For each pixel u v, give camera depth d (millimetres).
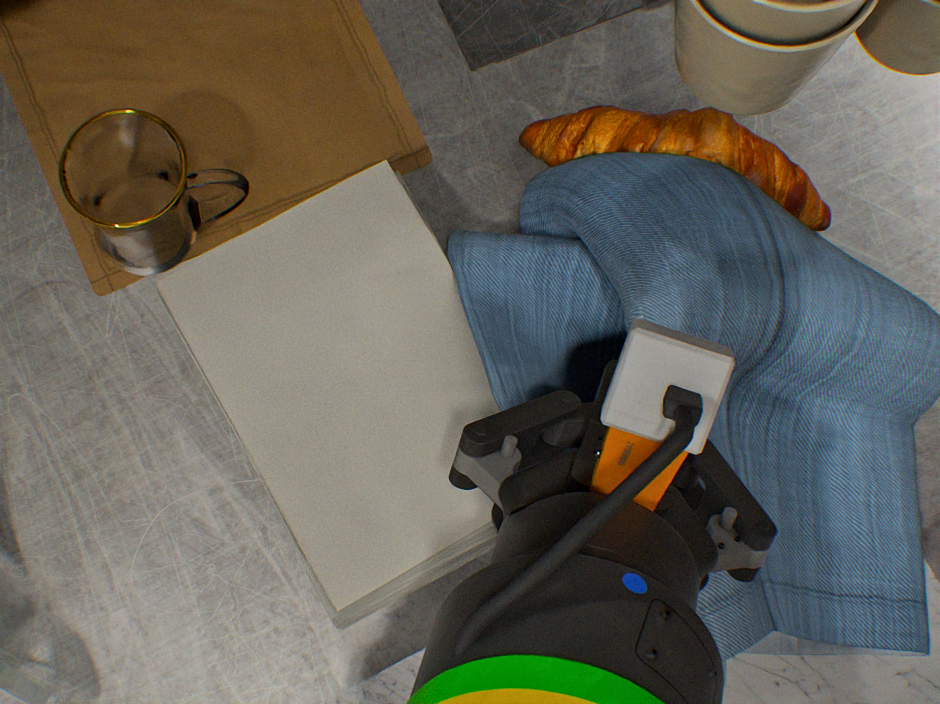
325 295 808
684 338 578
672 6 921
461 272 811
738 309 752
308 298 808
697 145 840
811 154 897
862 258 881
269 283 810
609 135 858
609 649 522
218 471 848
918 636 806
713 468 667
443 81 908
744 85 646
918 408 830
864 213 888
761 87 645
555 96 906
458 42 912
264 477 783
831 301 782
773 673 820
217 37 914
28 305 872
